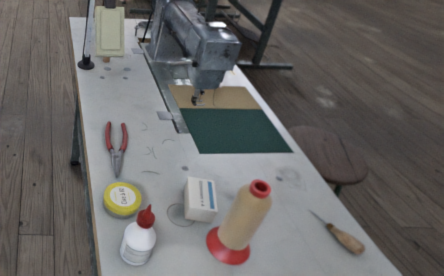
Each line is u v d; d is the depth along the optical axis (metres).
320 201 0.796
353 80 2.797
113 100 1.122
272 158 0.916
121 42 0.830
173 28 1.164
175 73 1.257
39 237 1.647
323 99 2.564
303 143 1.360
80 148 1.645
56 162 2.040
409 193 1.830
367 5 4.337
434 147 2.137
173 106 1.101
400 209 1.743
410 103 2.536
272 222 0.753
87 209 1.353
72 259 1.556
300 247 0.700
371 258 0.677
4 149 2.118
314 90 2.663
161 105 1.104
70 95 2.563
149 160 0.915
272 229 0.738
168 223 0.759
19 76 2.753
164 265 0.679
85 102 1.112
